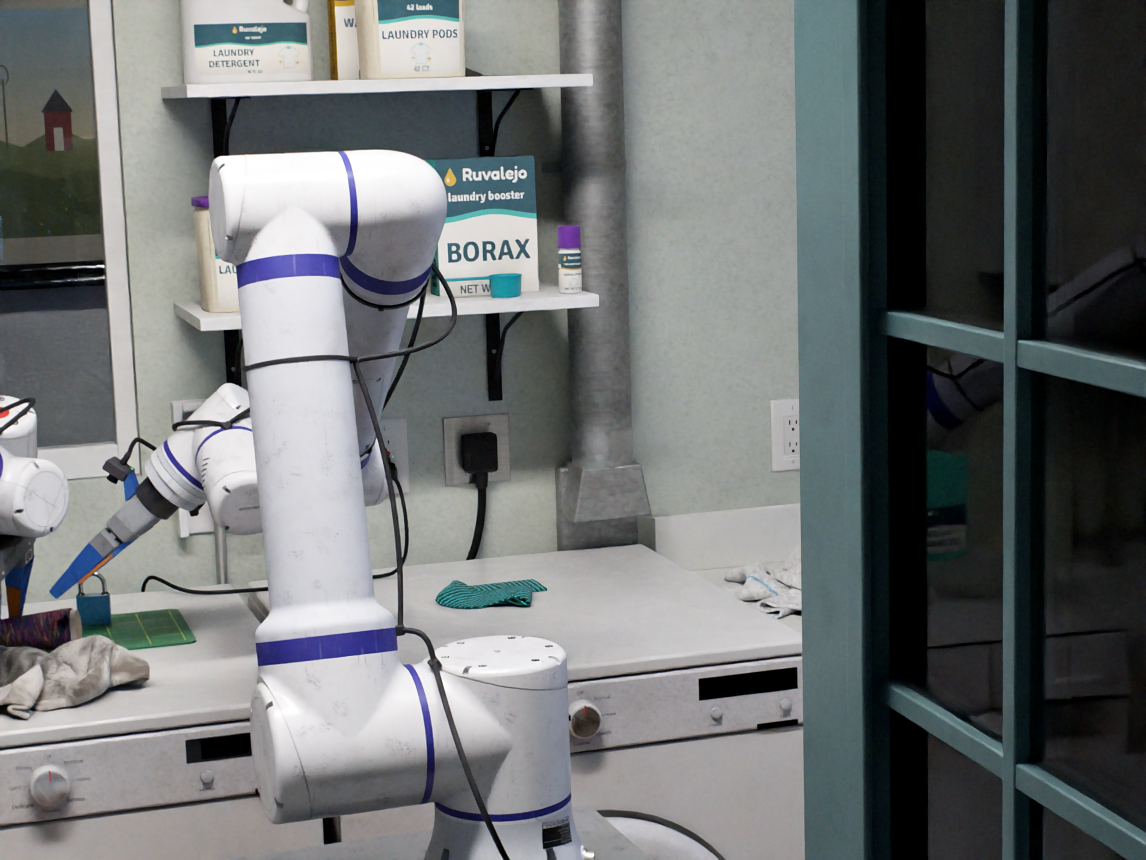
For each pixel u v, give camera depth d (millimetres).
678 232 3641
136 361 3387
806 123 1631
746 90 3642
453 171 3310
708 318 3680
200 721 2732
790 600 3419
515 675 2338
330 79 3419
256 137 3396
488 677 2335
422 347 2446
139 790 2718
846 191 1547
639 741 2926
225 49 3210
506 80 3200
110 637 3102
